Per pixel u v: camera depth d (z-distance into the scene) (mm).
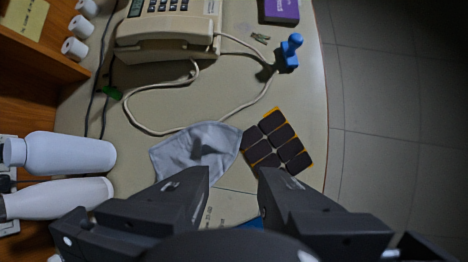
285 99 241
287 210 59
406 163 532
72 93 427
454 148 387
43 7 312
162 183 103
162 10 267
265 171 104
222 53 276
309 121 227
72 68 339
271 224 70
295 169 239
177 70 311
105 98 380
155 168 335
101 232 61
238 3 252
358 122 662
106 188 346
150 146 338
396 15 455
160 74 325
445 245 403
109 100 375
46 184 235
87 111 395
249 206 272
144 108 341
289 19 210
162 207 62
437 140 434
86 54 408
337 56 672
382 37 521
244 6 248
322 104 215
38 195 212
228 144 282
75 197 267
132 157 355
